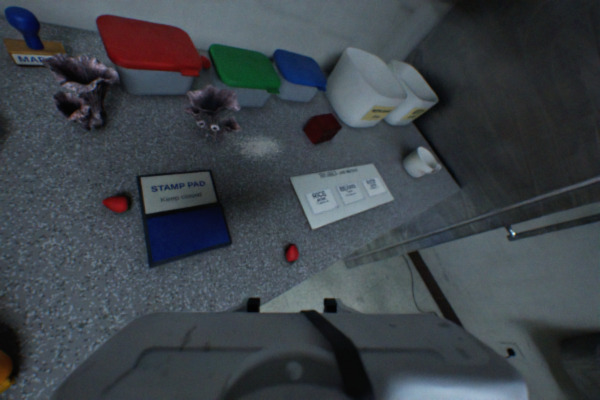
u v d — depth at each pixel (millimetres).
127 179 322
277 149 489
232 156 426
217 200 366
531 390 1379
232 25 515
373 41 759
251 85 439
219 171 397
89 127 327
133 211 306
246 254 350
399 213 588
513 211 749
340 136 630
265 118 520
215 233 331
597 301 1101
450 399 75
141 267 281
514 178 730
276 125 526
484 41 725
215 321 130
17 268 233
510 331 1407
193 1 443
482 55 735
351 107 627
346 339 92
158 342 110
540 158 676
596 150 592
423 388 75
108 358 97
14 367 204
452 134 845
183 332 119
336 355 83
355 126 679
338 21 629
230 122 396
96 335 236
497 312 1443
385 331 123
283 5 524
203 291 300
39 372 209
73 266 253
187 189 351
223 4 470
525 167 705
